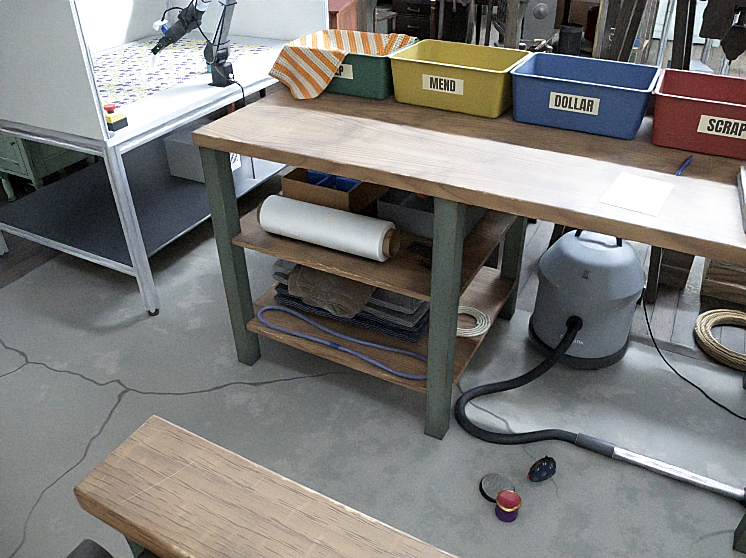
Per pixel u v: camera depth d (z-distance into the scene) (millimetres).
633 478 1721
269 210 1813
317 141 1607
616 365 2120
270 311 2109
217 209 1811
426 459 1797
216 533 468
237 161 2998
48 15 1791
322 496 496
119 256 2334
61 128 2039
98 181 2919
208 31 3311
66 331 2325
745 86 1595
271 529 471
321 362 2161
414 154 1523
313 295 1886
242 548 457
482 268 2314
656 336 2247
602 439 1845
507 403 1980
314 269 1914
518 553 1538
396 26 5367
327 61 1870
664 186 1352
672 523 1595
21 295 2532
